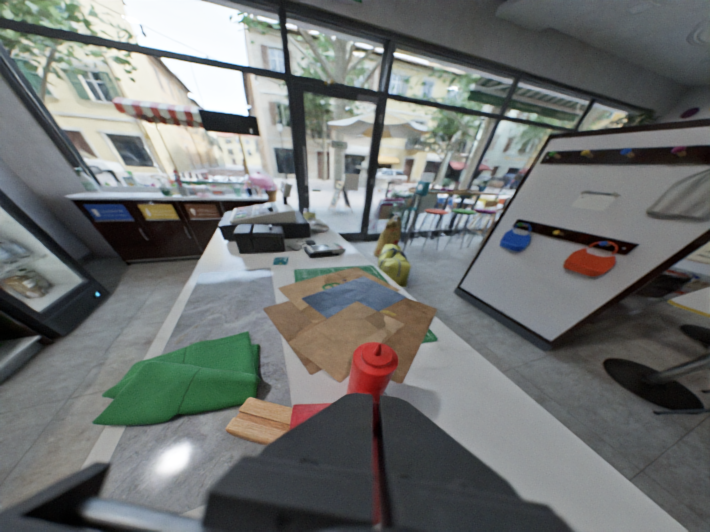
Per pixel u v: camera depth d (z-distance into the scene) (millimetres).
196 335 439
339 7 1760
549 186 1276
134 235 2117
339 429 79
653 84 3229
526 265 1482
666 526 229
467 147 22090
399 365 399
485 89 3508
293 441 69
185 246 2346
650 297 1556
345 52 8517
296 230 1018
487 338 1582
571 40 2469
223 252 851
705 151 807
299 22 1924
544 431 309
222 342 420
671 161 877
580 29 2319
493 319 1798
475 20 2083
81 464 820
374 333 467
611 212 1068
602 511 237
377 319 512
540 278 1418
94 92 12844
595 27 2276
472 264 1891
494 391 362
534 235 1400
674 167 882
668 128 878
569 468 270
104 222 1967
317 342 434
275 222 974
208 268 718
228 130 2040
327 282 667
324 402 330
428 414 322
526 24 2193
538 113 4187
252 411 279
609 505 241
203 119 1935
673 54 2657
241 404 311
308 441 70
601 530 224
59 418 957
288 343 431
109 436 275
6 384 1082
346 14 1798
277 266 761
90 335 1403
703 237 855
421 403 337
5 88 1532
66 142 1972
